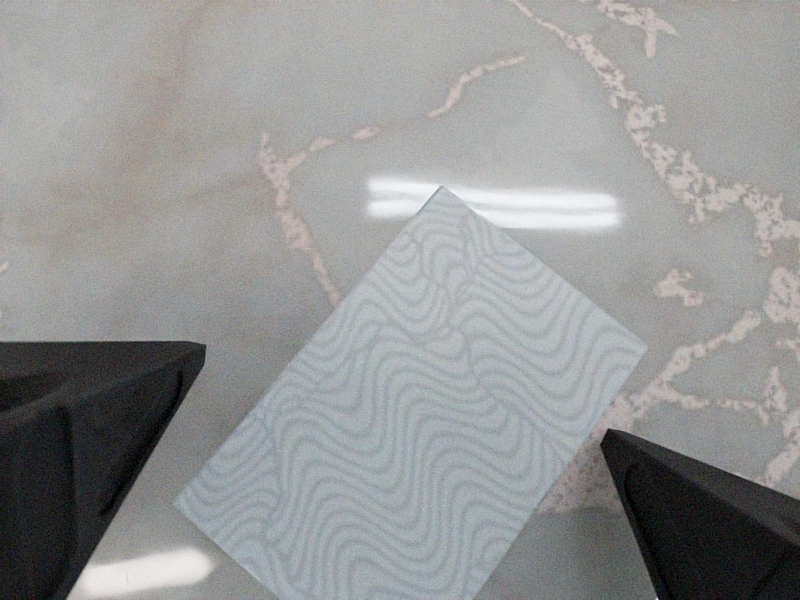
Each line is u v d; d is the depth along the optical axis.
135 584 0.105
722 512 0.074
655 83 0.135
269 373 0.115
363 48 0.132
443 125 0.129
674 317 0.122
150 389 0.079
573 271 0.123
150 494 0.108
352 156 0.126
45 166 0.121
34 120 0.123
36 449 0.052
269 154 0.125
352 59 0.131
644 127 0.132
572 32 0.136
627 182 0.129
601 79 0.134
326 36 0.132
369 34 0.133
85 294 0.116
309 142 0.126
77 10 0.130
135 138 0.124
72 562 0.064
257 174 0.124
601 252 0.125
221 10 0.132
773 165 0.132
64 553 0.063
